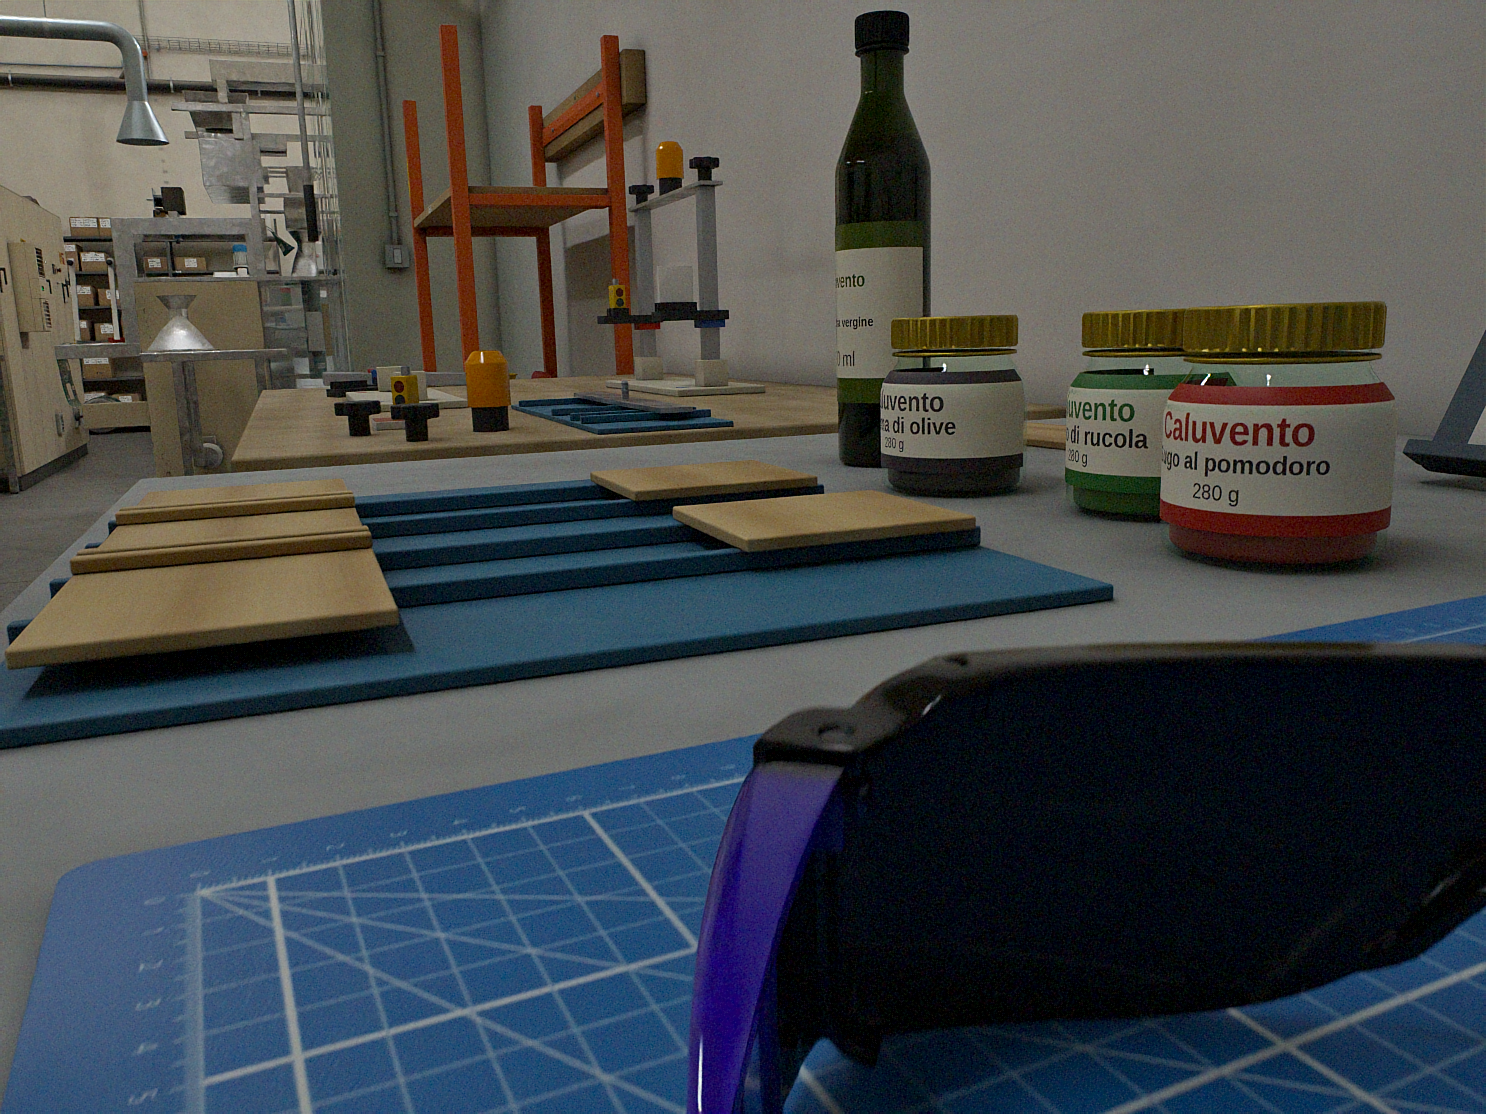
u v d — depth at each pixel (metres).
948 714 0.114
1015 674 0.116
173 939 0.160
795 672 0.284
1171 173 0.967
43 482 8.207
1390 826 0.127
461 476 0.700
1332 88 0.814
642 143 2.314
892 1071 0.127
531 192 2.272
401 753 0.236
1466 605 0.317
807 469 0.685
